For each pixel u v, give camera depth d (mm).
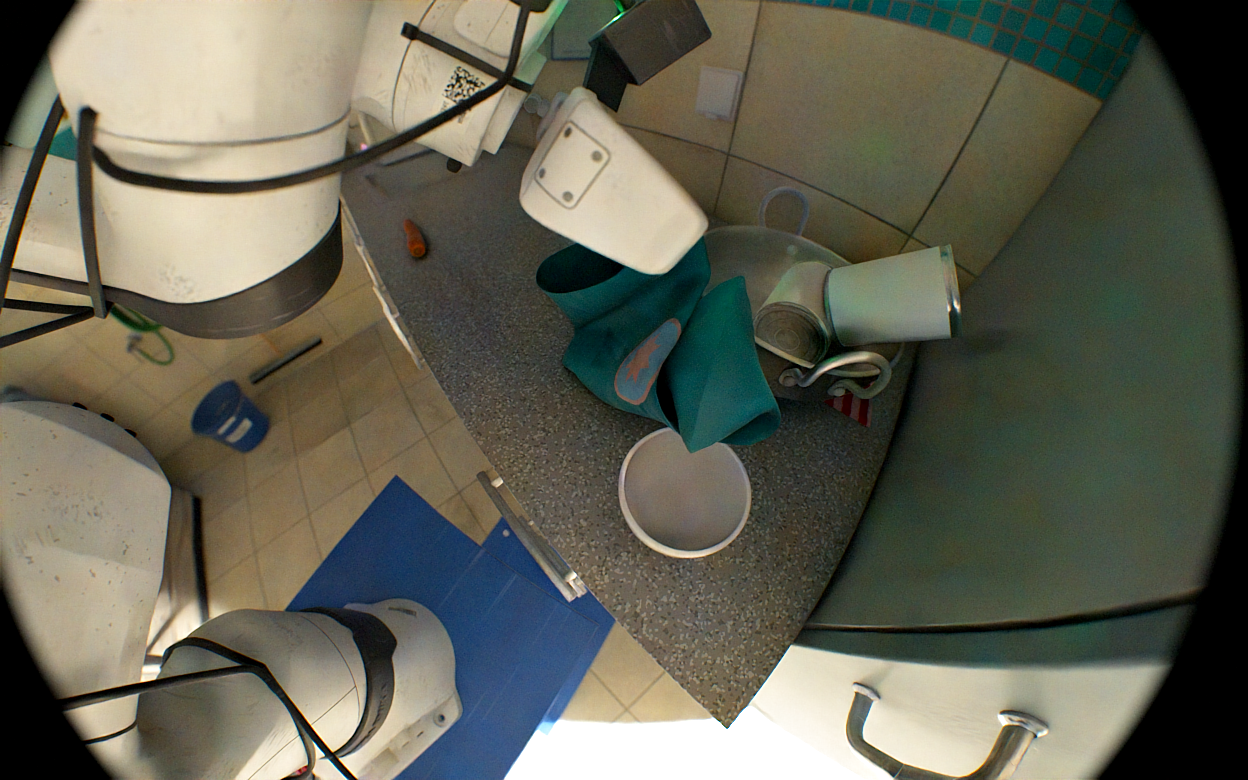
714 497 219
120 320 585
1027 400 120
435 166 924
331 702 115
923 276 184
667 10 99
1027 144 175
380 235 513
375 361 1432
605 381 282
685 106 485
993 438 135
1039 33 108
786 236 356
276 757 68
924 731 98
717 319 210
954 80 199
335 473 1054
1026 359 136
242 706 71
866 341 246
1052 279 135
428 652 234
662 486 240
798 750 543
